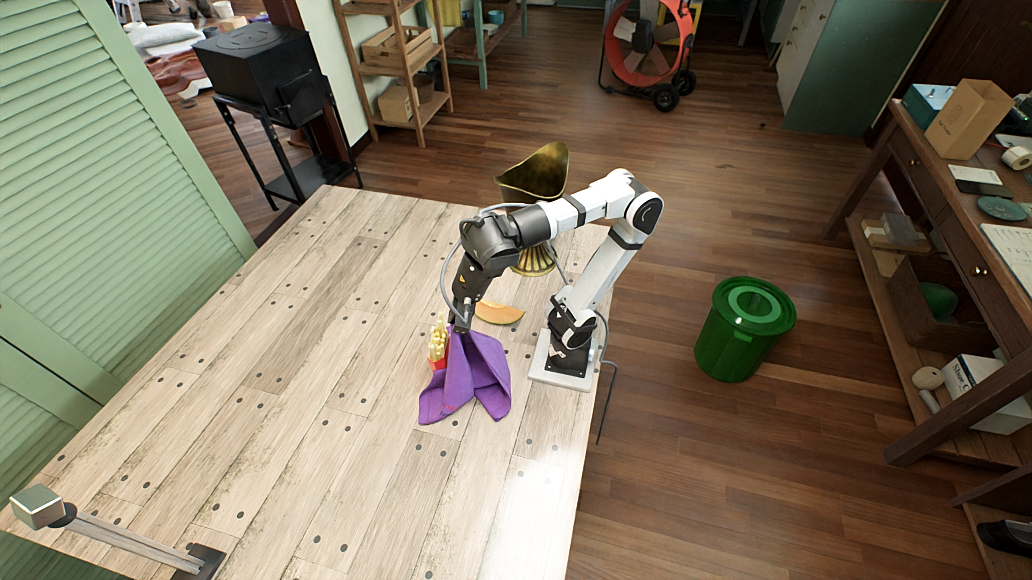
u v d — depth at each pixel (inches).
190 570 27.52
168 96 156.81
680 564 56.83
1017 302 47.47
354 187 116.07
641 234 29.89
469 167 121.58
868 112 123.24
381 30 127.32
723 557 57.27
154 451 34.16
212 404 36.81
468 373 34.14
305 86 89.87
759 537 58.75
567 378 37.18
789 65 134.74
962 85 63.64
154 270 51.91
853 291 87.99
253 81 81.92
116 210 46.72
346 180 118.38
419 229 51.83
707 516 60.61
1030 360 46.29
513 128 136.07
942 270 75.48
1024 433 60.79
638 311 85.56
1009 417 58.06
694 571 56.28
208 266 58.56
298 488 32.06
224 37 85.98
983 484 56.68
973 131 62.19
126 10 229.88
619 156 123.89
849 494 62.19
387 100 122.69
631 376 75.81
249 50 80.98
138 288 50.36
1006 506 57.21
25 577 45.04
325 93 95.54
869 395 72.50
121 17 207.26
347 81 116.98
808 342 79.88
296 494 31.78
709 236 100.09
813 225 101.99
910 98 75.28
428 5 135.19
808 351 78.56
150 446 34.44
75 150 42.54
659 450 66.97
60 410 44.98
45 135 40.23
